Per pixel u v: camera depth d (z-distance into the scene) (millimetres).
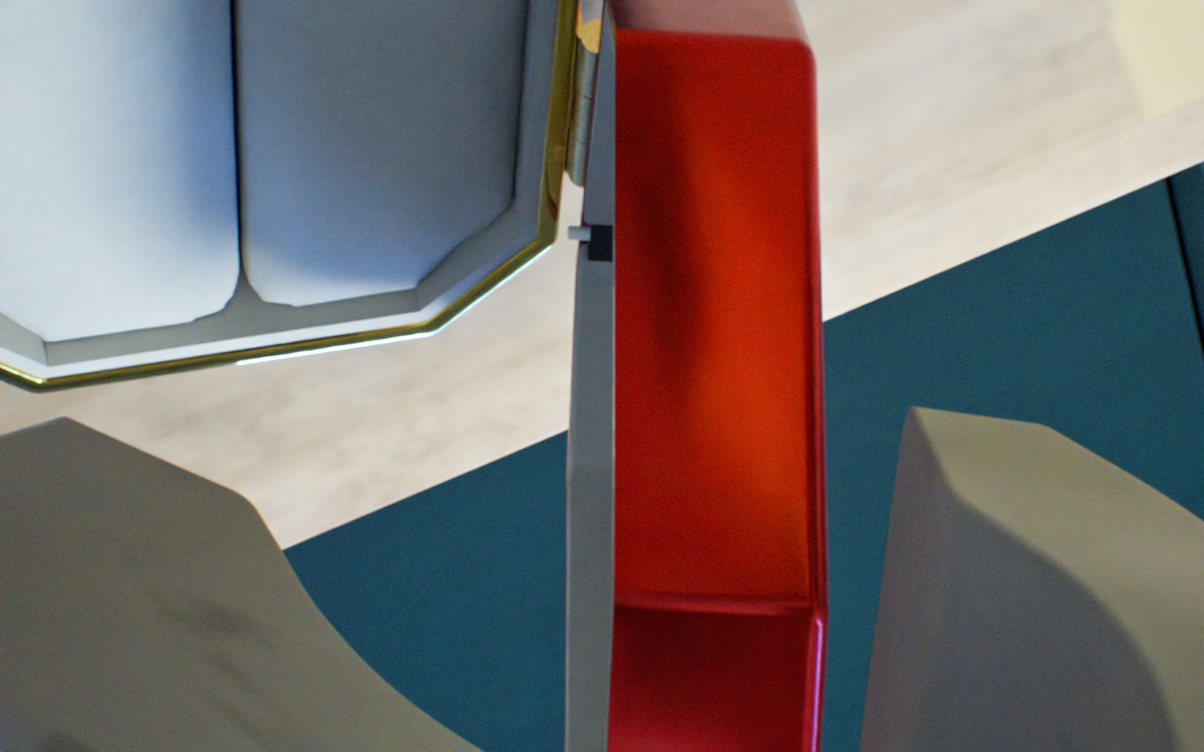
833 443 1629
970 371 1614
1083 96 432
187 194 373
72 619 219
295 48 356
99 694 209
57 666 212
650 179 324
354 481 472
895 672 273
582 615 386
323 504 475
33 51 346
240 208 388
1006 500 253
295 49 356
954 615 253
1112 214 1612
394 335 399
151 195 370
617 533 310
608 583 387
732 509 312
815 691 311
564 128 373
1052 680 241
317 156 371
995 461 263
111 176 365
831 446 1629
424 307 397
